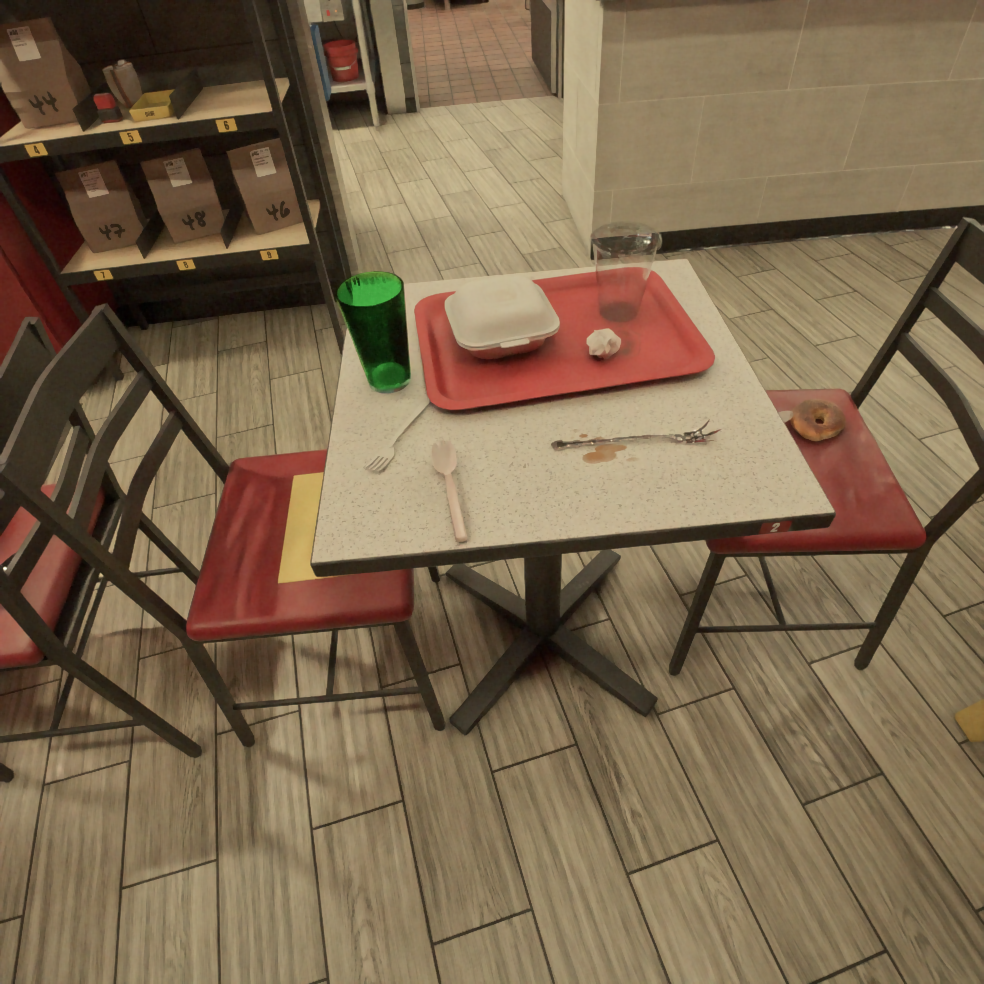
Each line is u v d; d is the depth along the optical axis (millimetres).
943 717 1271
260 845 1186
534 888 1115
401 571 1017
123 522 923
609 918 1076
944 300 1033
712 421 814
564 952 1047
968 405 988
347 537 719
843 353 2103
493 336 876
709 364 863
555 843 1162
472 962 1045
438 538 710
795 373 2045
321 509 750
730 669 1373
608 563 1539
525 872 1133
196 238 2031
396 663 1431
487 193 3134
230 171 2118
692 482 745
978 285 2345
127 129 1657
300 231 2015
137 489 978
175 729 1243
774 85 2194
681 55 2099
